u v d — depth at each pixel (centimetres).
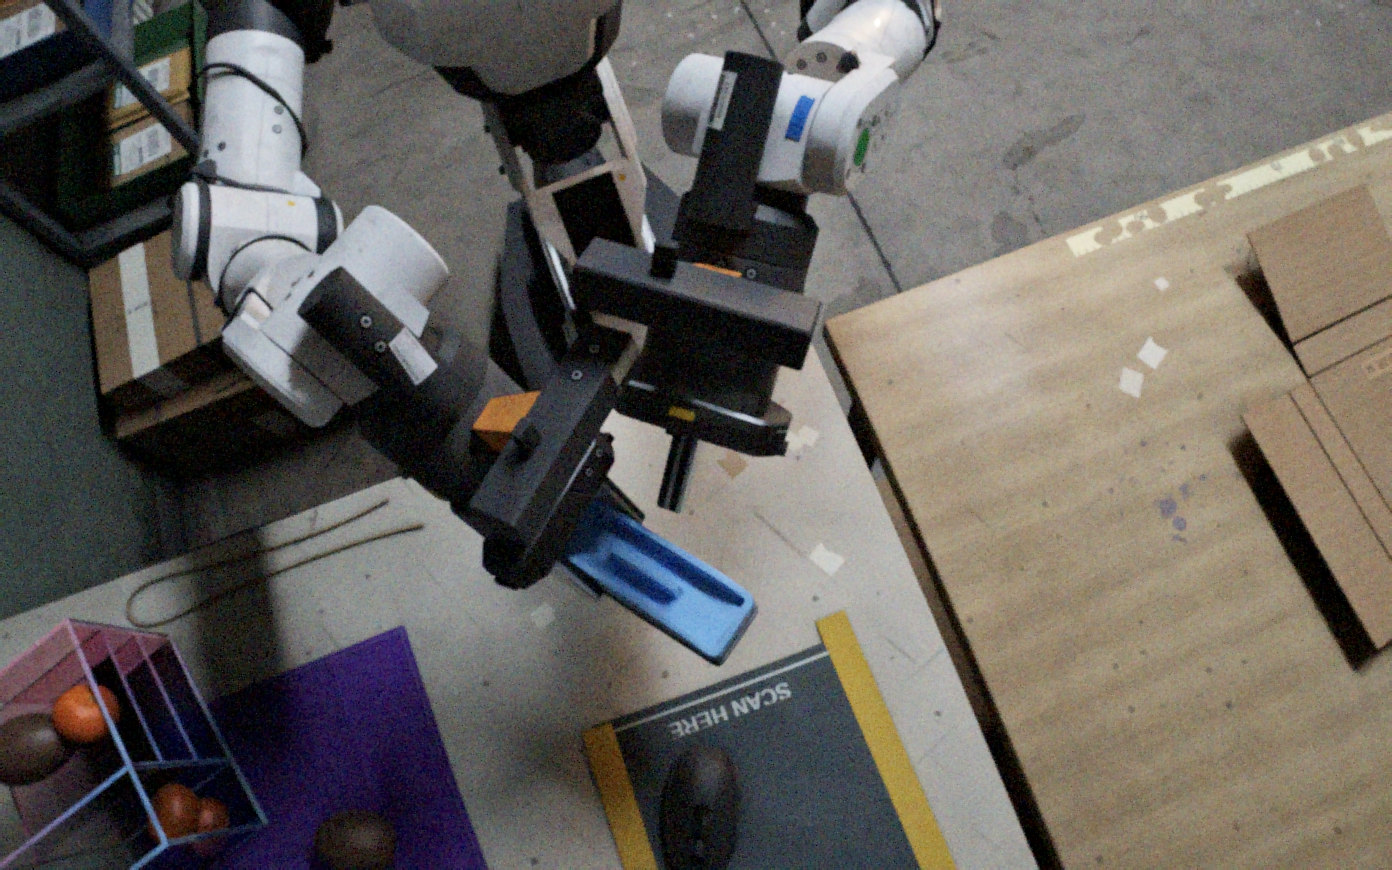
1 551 122.8
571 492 55.6
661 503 57.3
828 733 71.1
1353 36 200.1
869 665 73.1
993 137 197.0
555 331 169.6
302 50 72.5
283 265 52.4
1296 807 64.3
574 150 112.4
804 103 47.6
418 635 77.7
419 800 71.9
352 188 209.1
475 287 194.6
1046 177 191.7
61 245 162.4
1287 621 70.1
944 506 77.7
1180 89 198.0
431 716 74.7
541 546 53.8
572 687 74.8
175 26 183.8
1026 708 70.2
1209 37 203.5
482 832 70.5
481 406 49.3
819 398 82.8
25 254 153.5
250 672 77.6
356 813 68.0
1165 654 70.5
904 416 81.3
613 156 204.5
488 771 72.5
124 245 193.7
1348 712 66.6
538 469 42.3
